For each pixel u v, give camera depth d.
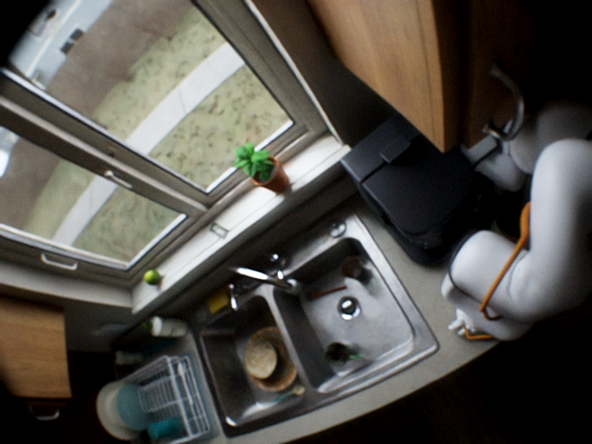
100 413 0.790
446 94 0.244
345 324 0.949
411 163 0.500
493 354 1.209
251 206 0.812
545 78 0.251
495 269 0.299
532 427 0.951
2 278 0.547
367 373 0.699
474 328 0.572
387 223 0.768
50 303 0.712
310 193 0.840
